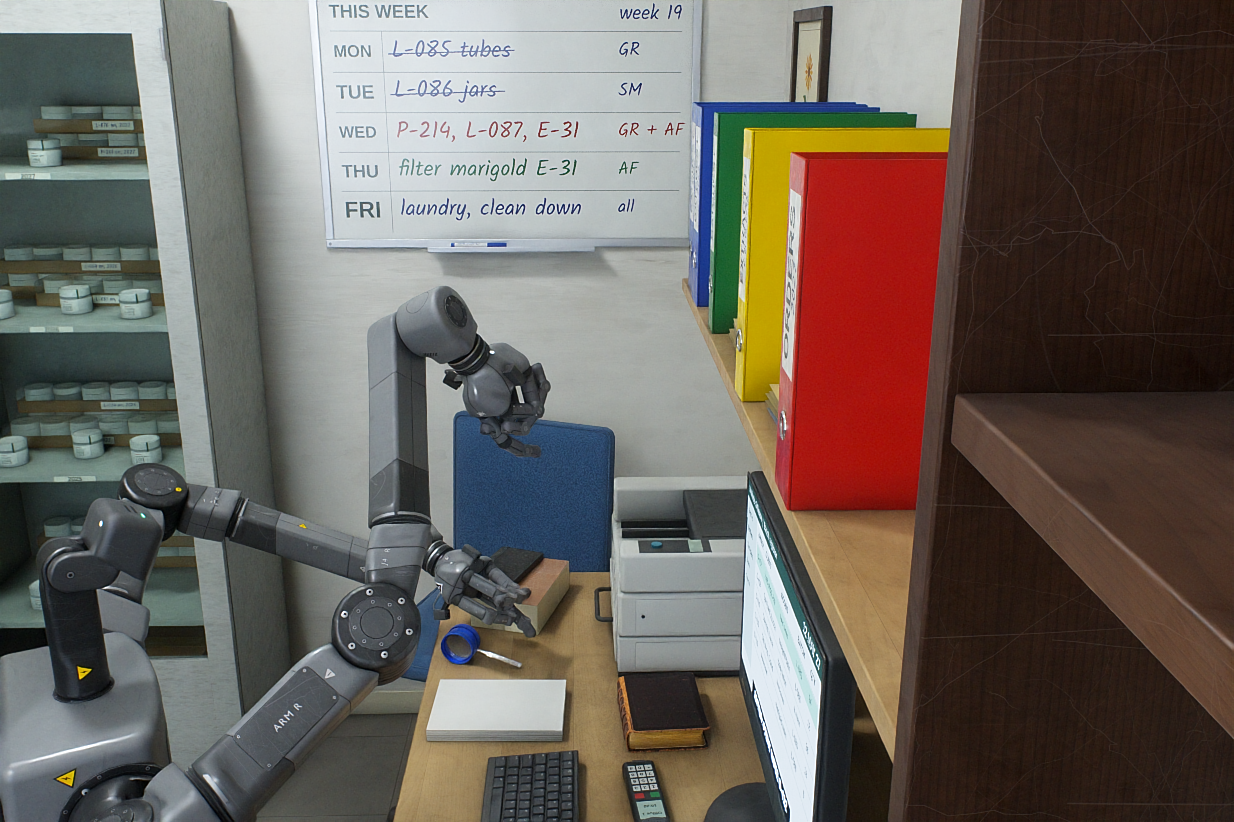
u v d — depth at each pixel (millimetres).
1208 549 317
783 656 1388
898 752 533
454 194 2730
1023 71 424
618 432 2940
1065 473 374
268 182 2718
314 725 1288
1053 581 490
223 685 2617
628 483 2169
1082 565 345
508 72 2648
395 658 1332
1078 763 519
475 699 1838
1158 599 300
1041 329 455
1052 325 455
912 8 1662
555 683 1885
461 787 1652
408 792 1641
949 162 453
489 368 1585
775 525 1474
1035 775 520
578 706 1856
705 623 1906
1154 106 430
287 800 2797
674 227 2771
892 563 934
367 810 2761
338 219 2740
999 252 445
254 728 1271
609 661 1992
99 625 1354
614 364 2884
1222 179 439
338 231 2749
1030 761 518
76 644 1341
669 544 1902
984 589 490
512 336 2853
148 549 1337
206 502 1904
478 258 2790
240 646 2634
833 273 973
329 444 2925
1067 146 433
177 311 2347
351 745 3018
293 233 2757
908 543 972
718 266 1651
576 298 2828
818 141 1270
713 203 1648
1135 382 463
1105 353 459
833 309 983
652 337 2865
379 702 3148
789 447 1024
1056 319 454
